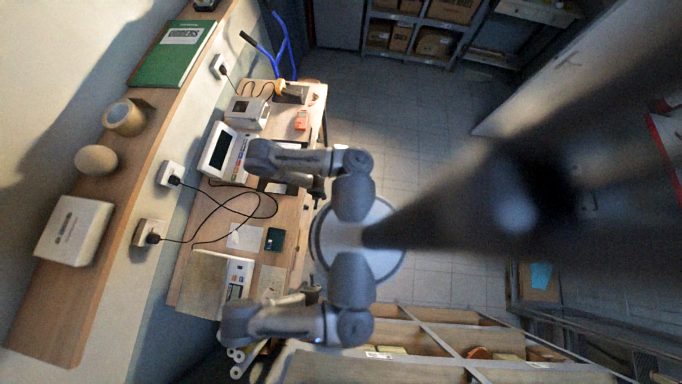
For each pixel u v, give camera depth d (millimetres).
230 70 983
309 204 1611
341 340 329
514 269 1556
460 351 1024
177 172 723
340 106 2126
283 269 814
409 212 128
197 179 893
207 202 887
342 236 372
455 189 71
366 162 422
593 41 953
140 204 618
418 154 1979
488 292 1618
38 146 352
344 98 2159
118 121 460
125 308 590
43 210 374
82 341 337
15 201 329
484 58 2133
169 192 738
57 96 368
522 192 71
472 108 2176
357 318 335
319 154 419
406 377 639
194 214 870
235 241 803
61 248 349
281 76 1691
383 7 1818
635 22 826
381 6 1811
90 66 416
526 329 1528
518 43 2095
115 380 560
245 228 857
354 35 2116
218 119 972
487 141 69
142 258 645
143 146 457
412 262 1688
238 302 356
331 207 414
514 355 1001
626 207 1169
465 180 66
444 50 2136
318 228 404
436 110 2146
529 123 54
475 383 632
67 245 351
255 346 1052
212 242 837
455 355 729
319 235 397
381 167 1929
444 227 81
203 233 847
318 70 2281
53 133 373
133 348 623
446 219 78
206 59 800
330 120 2070
